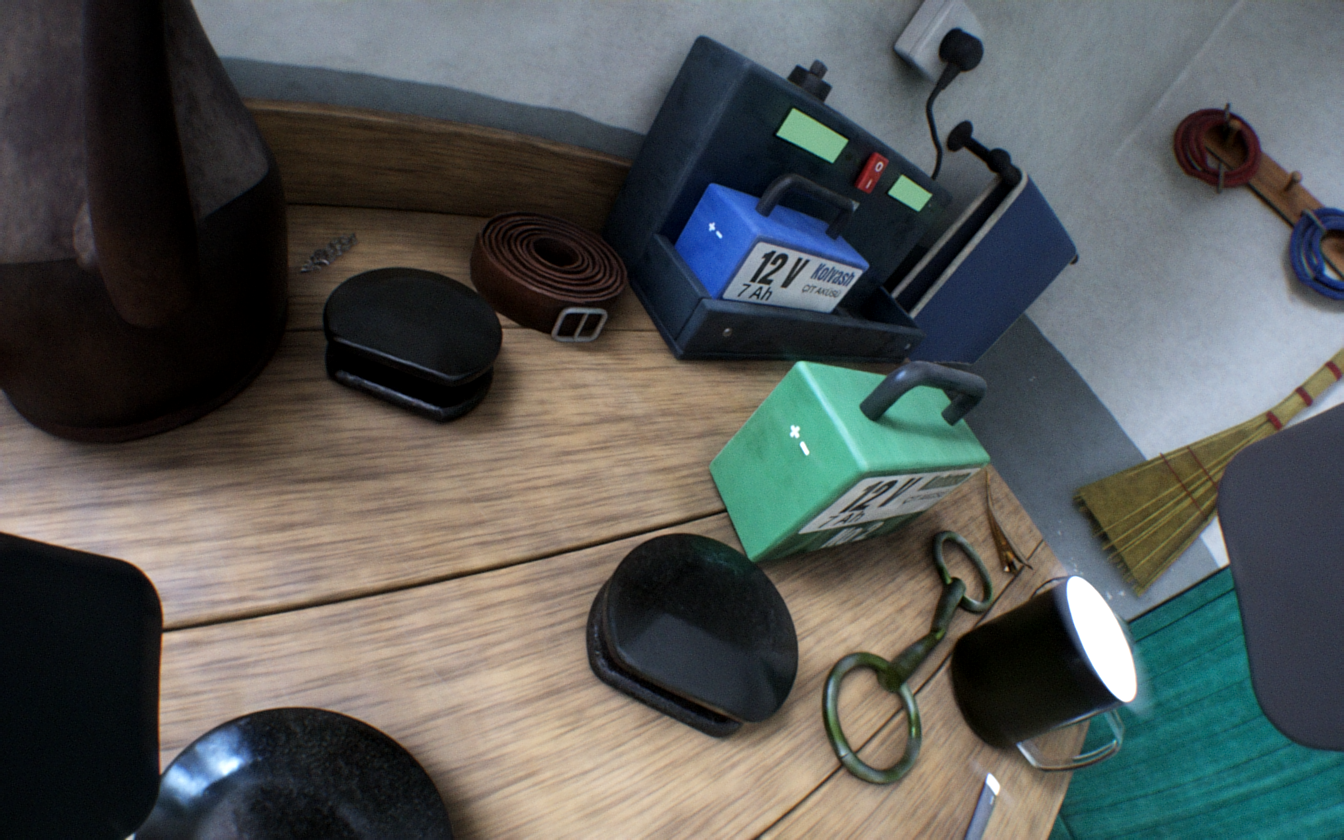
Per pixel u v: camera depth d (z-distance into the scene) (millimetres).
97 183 79
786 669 191
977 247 595
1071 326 918
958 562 361
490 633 180
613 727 177
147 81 72
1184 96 624
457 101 303
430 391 228
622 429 285
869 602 286
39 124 71
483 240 302
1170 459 730
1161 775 723
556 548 218
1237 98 540
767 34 355
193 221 114
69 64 70
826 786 195
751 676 180
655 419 303
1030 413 1014
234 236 142
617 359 324
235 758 89
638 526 247
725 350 371
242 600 140
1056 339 949
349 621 156
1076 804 877
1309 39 385
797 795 187
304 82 239
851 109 460
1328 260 464
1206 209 647
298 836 85
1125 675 201
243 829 79
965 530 398
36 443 119
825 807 187
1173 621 751
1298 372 545
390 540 183
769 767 191
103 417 128
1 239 74
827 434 218
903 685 240
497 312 300
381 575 173
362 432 206
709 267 342
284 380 201
